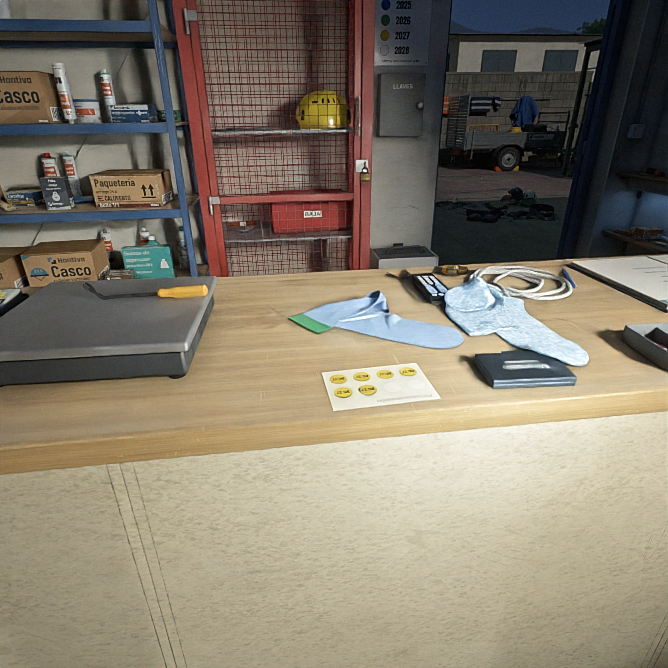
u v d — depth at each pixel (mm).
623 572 809
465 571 750
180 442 562
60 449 544
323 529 664
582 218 3038
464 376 667
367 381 656
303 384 653
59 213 2006
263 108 2382
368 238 2177
